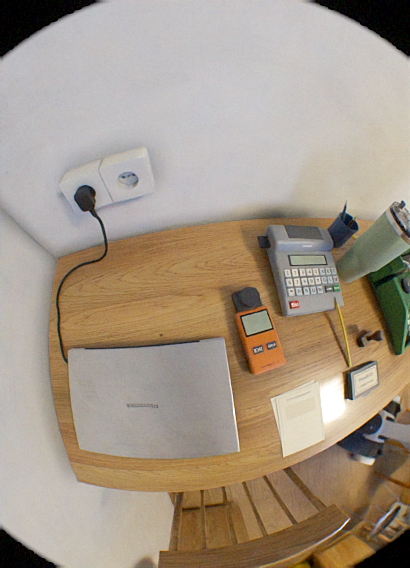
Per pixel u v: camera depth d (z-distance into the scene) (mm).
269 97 164
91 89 105
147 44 63
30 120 96
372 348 325
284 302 340
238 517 471
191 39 66
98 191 250
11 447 111
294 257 358
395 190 344
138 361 298
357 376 288
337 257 419
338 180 343
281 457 246
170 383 286
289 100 164
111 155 224
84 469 213
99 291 369
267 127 222
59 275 383
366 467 617
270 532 456
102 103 134
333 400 287
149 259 400
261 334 317
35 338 298
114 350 303
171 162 275
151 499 448
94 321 344
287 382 307
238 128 225
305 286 346
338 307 330
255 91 155
